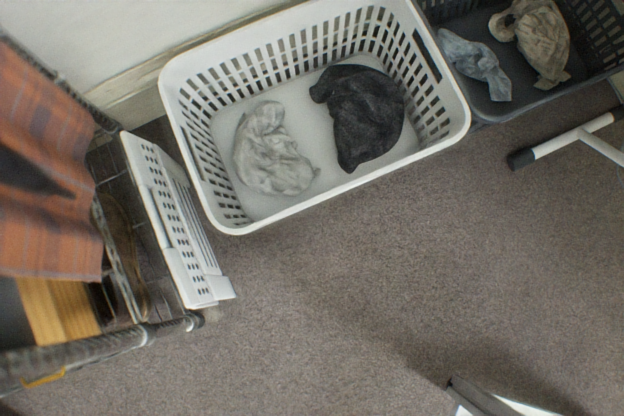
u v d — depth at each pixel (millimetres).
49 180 456
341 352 1075
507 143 1132
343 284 1095
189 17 866
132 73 948
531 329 1074
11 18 626
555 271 1091
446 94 928
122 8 749
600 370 1056
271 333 1082
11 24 638
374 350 1074
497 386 1058
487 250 1100
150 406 1061
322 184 1120
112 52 855
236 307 1091
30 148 457
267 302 1091
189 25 891
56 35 725
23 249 422
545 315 1078
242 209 1109
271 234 1111
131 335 657
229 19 932
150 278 1101
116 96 967
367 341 1077
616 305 1077
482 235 1105
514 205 1113
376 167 1124
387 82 1072
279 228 1113
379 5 988
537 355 1066
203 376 1070
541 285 1087
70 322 623
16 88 438
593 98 1146
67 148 577
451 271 1095
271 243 1108
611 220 1105
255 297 1093
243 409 1059
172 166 1001
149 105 1072
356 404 1059
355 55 1158
